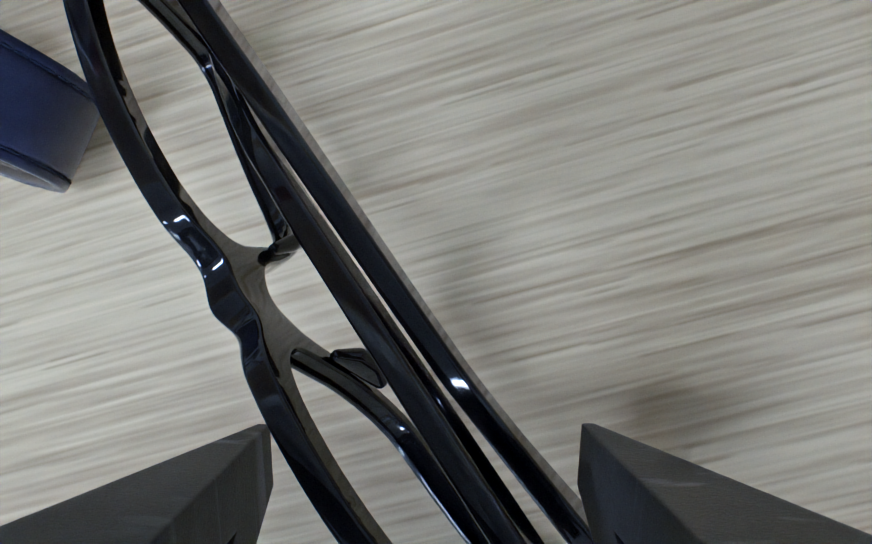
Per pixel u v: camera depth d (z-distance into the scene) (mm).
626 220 177
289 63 200
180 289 195
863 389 162
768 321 167
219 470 120
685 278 172
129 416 192
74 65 213
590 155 181
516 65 188
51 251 204
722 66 179
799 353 165
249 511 133
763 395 165
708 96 178
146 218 200
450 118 189
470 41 192
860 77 173
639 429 169
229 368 189
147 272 198
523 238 181
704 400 167
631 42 184
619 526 125
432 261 184
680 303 172
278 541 179
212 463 123
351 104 195
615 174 179
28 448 195
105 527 100
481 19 192
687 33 182
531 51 188
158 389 191
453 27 193
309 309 188
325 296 187
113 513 104
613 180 179
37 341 200
